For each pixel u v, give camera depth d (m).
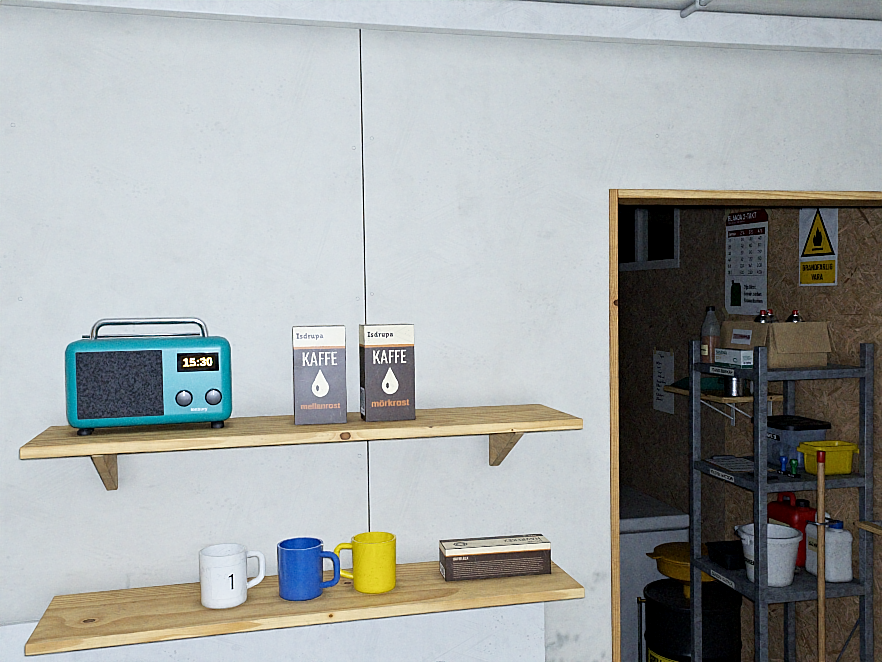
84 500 1.578
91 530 1.583
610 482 1.809
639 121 1.791
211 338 1.489
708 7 1.756
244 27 1.606
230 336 1.623
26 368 1.546
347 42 1.649
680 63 1.806
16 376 1.543
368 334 1.537
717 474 3.073
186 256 1.599
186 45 1.584
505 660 1.760
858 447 2.997
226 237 1.614
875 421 2.916
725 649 3.414
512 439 1.604
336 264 1.662
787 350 2.918
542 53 1.738
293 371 1.652
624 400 4.765
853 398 3.014
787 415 3.285
